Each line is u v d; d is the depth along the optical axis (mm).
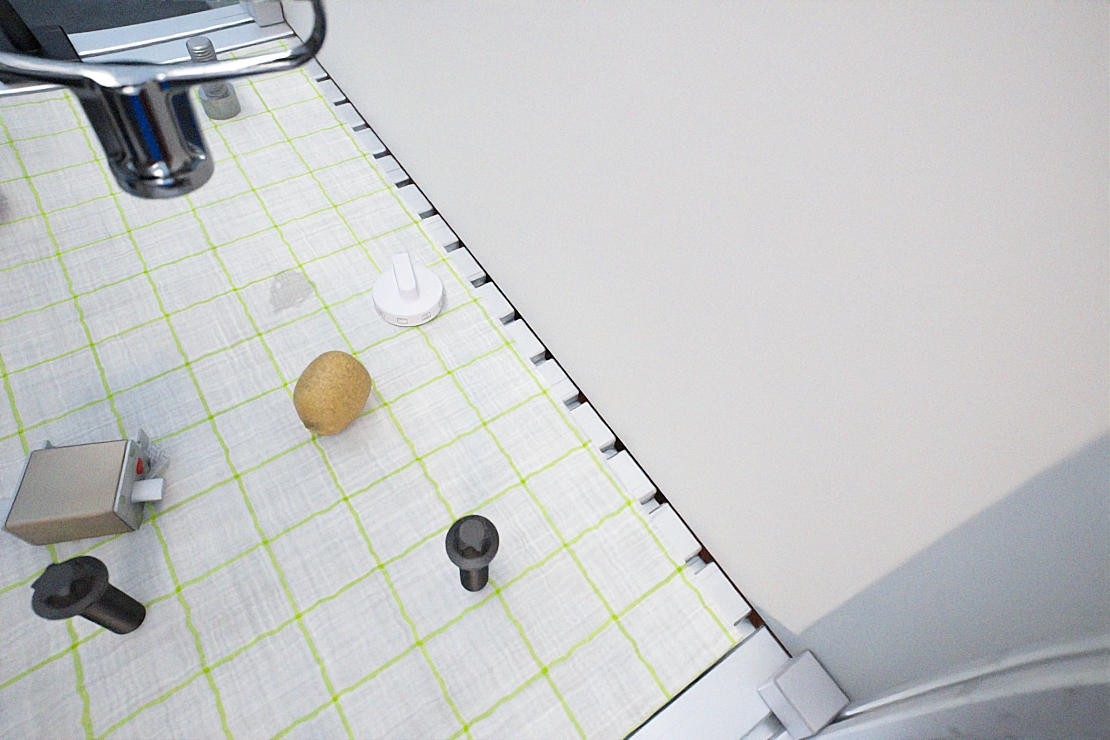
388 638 354
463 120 430
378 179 564
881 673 303
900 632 279
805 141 216
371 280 498
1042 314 176
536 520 398
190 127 229
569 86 314
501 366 461
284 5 677
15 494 354
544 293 438
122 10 1961
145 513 382
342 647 349
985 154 171
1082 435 181
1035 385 186
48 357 437
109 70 210
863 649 307
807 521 301
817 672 337
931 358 210
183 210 524
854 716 316
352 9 516
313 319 472
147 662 338
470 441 425
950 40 167
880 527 263
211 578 364
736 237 261
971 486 218
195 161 236
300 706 332
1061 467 190
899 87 182
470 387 449
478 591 371
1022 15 153
